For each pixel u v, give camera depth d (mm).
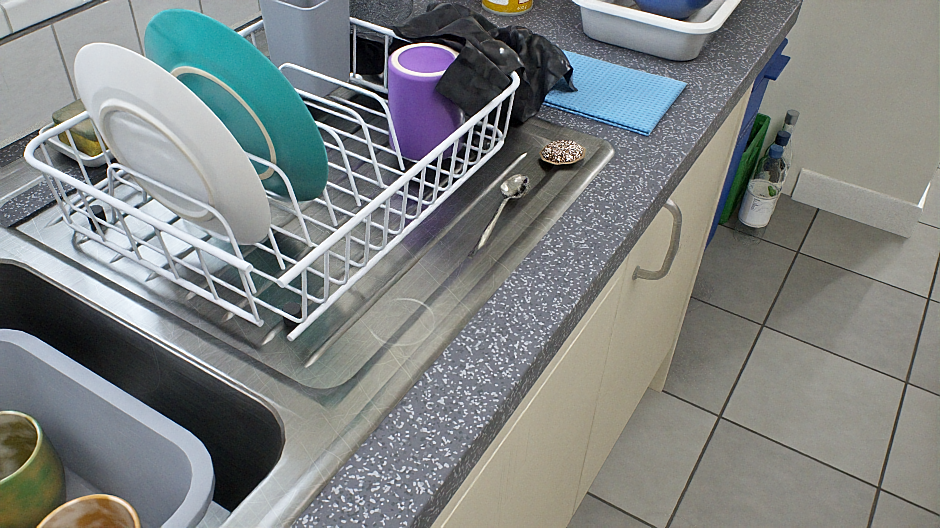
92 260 730
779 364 1879
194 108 576
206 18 623
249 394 614
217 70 641
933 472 1666
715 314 1998
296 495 546
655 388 1805
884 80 2066
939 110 2036
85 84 633
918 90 2036
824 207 2329
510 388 626
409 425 597
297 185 711
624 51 1060
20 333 695
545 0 1175
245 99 644
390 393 614
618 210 801
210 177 615
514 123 914
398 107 800
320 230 771
